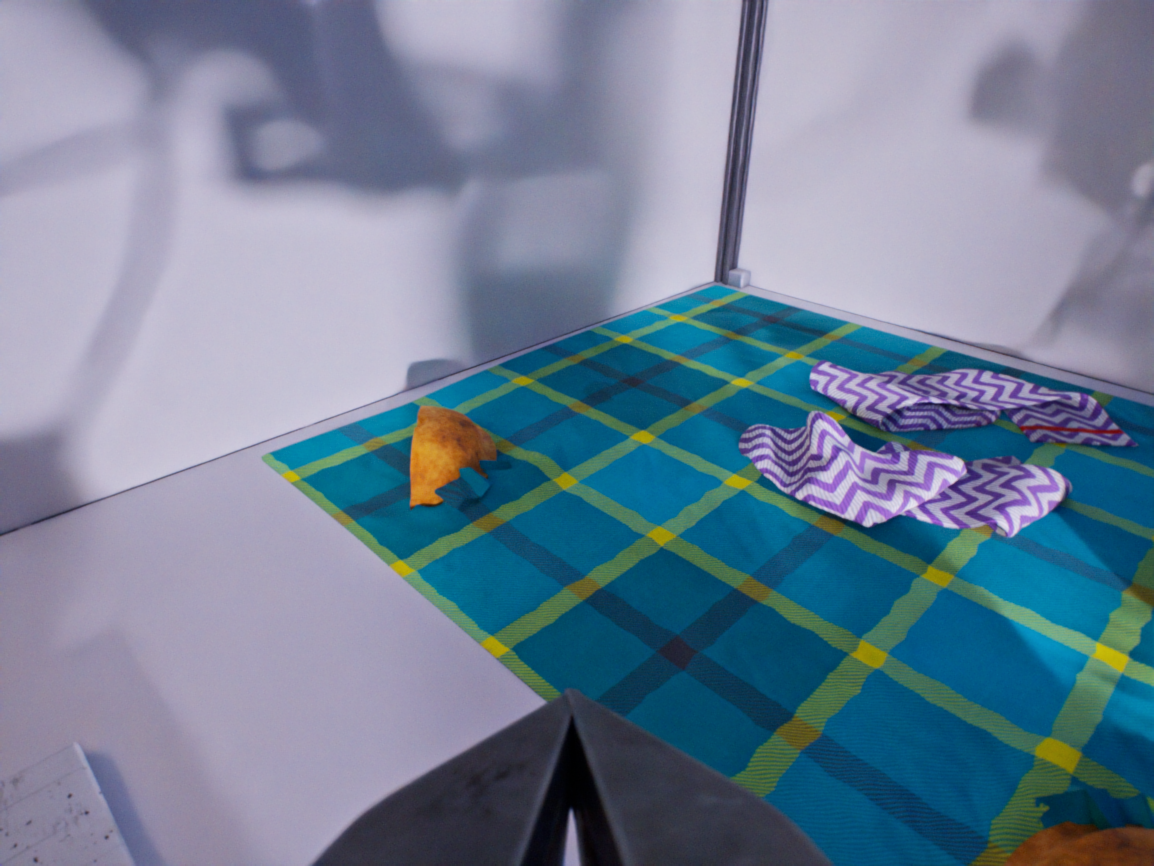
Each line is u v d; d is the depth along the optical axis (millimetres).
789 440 550
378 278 573
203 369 504
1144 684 356
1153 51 558
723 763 317
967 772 314
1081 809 289
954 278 714
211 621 390
